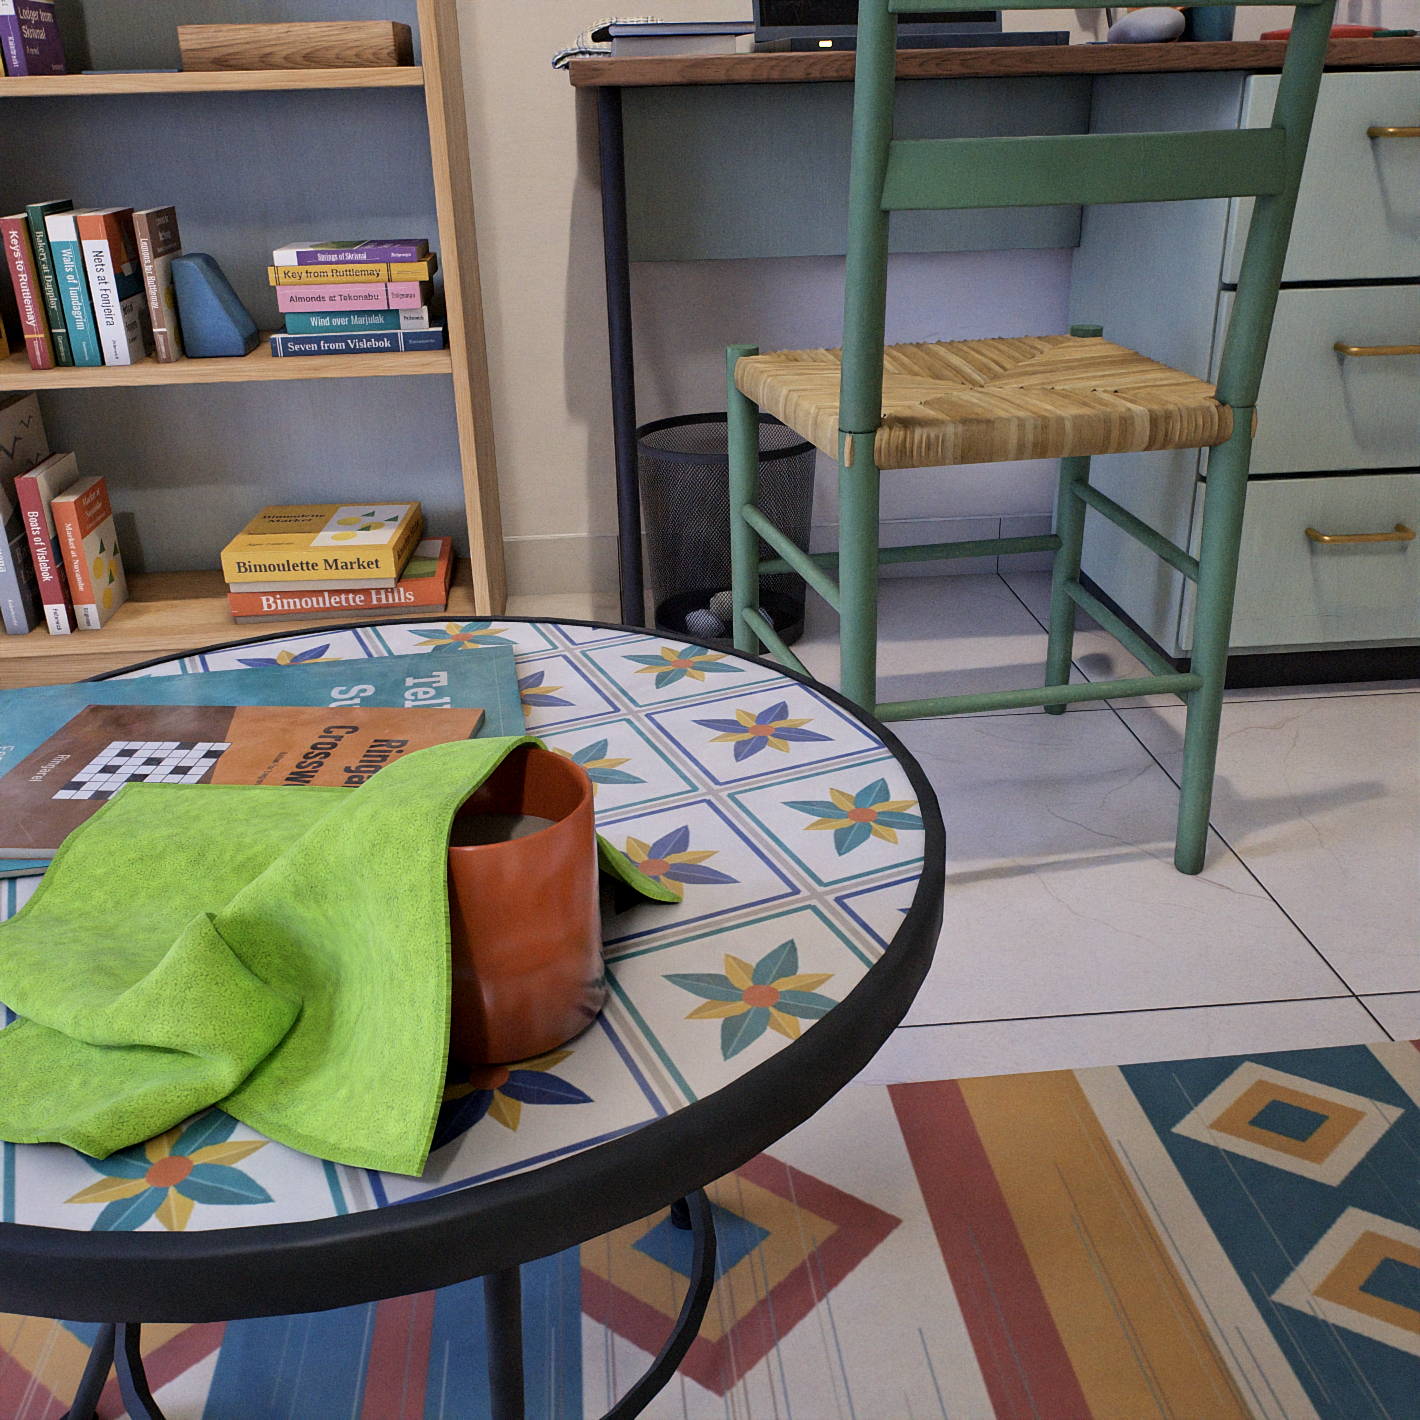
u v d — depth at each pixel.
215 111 1.859
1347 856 1.393
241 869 0.571
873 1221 0.956
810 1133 1.038
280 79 1.595
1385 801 1.496
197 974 0.460
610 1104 0.446
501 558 2.089
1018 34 1.538
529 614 2.097
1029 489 2.180
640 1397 0.647
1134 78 1.741
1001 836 1.447
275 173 1.895
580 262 1.992
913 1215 0.960
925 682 1.823
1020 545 1.622
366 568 1.849
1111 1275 0.908
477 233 1.965
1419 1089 1.066
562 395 2.065
